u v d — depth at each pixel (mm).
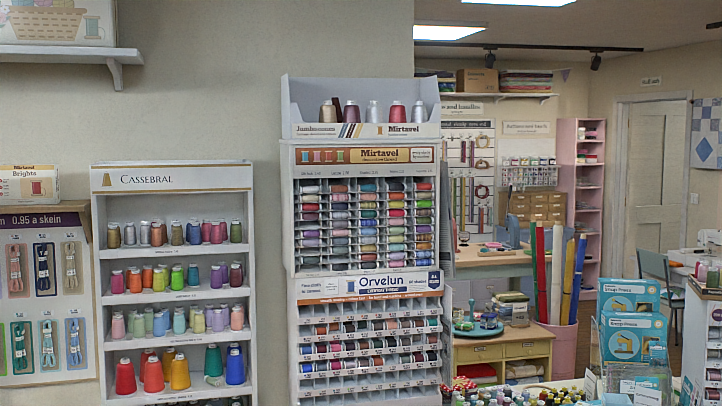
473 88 6492
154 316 2096
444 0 3622
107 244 1978
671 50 5826
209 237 2093
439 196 2087
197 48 2154
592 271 7020
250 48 2195
